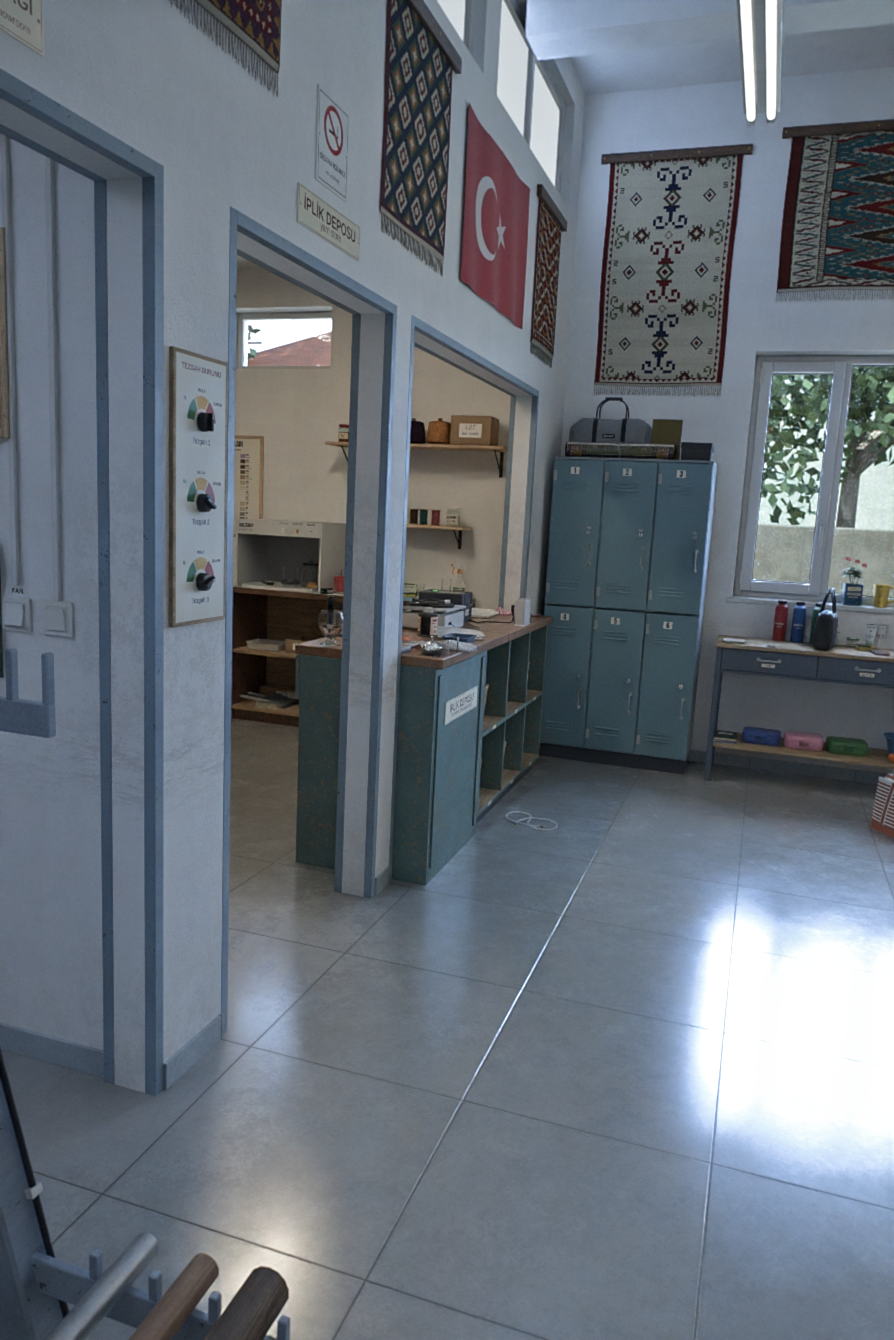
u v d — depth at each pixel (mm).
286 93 2411
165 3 1935
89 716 2230
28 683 2275
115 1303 727
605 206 5571
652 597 5396
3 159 2078
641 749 5539
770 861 4146
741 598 5622
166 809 2224
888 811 4600
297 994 2814
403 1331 1676
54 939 2362
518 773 4999
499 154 4094
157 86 1938
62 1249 1819
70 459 2146
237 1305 695
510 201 4288
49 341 2106
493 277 4130
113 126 1827
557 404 5636
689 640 5363
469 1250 1868
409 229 3237
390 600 3427
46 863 2336
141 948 2252
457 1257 1849
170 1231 1878
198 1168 2059
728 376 5483
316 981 2897
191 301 2119
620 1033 2689
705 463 5268
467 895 3609
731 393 5491
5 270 2115
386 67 2940
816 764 5627
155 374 2022
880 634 5382
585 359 5730
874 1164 2184
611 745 5594
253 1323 686
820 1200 2058
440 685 3585
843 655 5075
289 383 6380
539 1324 1705
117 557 2118
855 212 5148
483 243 3991
